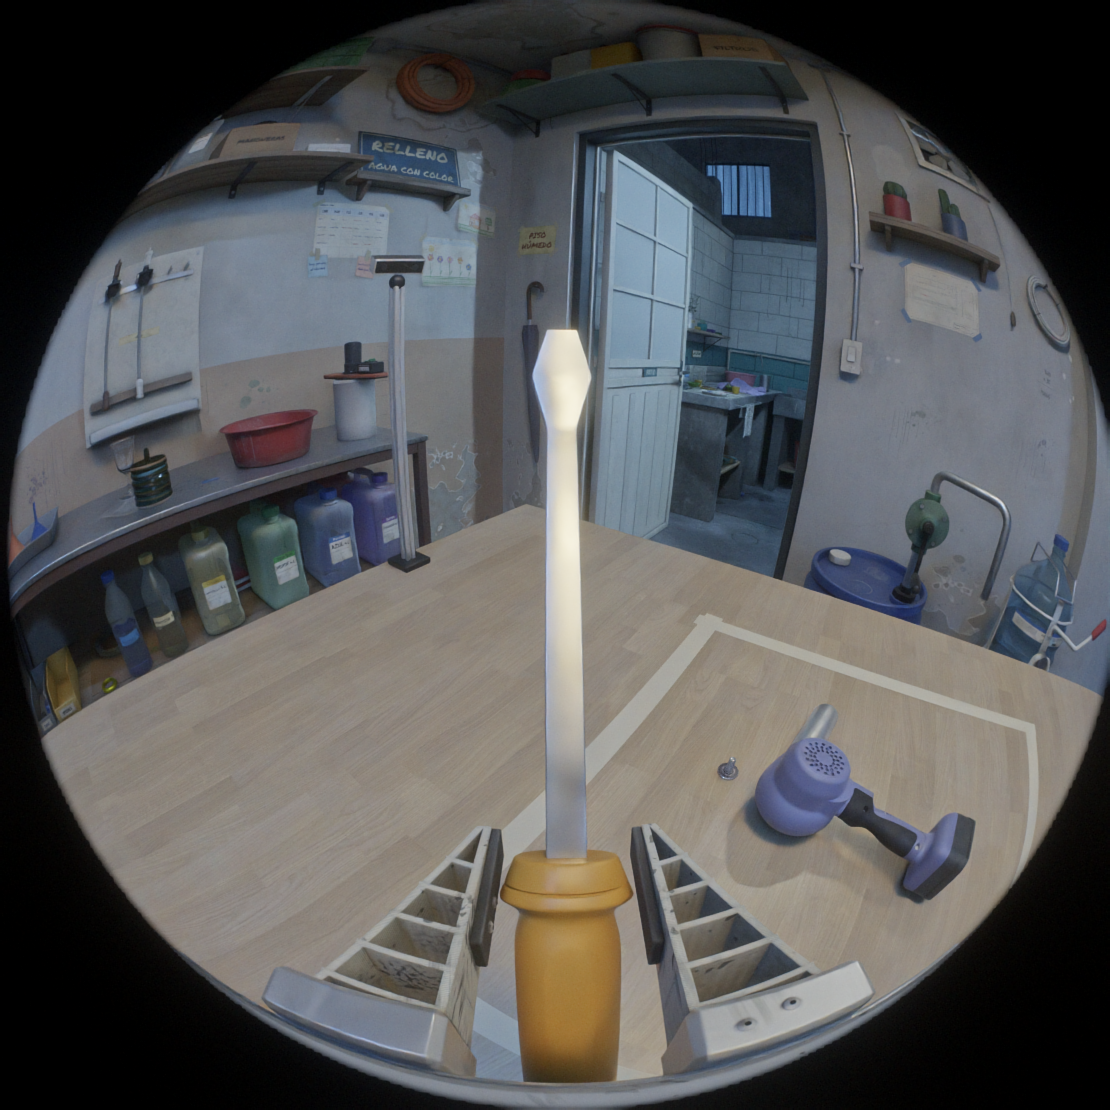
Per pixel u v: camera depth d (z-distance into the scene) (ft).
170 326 2.878
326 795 1.333
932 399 3.611
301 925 0.869
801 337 12.544
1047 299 1.968
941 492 3.842
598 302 8.100
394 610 2.413
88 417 2.398
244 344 3.673
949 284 2.987
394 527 4.411
